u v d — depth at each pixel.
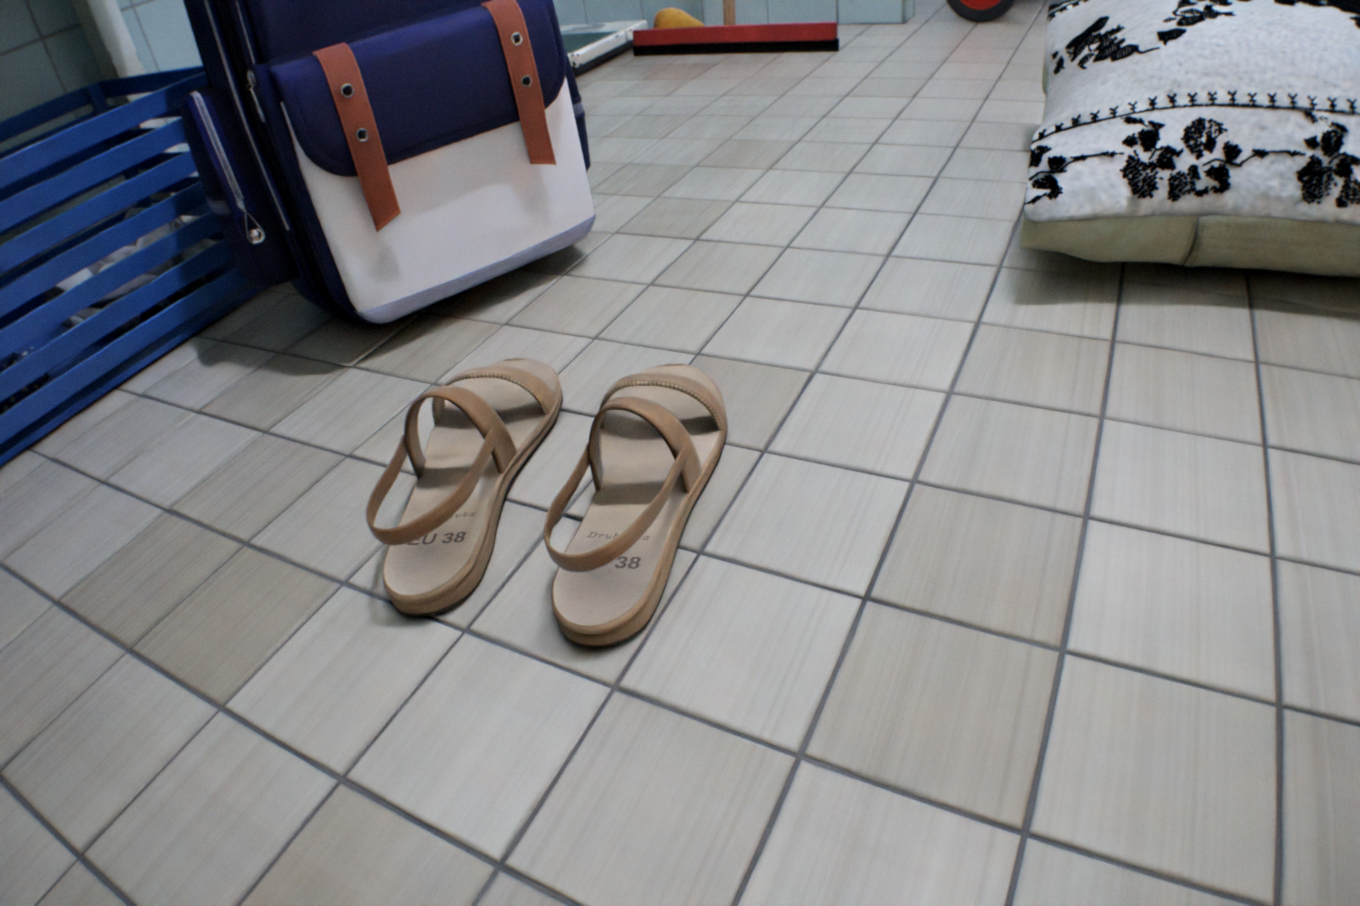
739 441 0.566
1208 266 0.669
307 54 0.598
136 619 0.505
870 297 0.700
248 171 0.672
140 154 0.740
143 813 0.388
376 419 0.655
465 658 0.446
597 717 0.407
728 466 0.546
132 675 0.466
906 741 0.371
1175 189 0.579
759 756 0.375
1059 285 0.674
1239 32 0.603
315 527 0.555
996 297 0.672
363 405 0.675
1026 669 0.391
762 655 0.420
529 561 0.500
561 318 0.749
